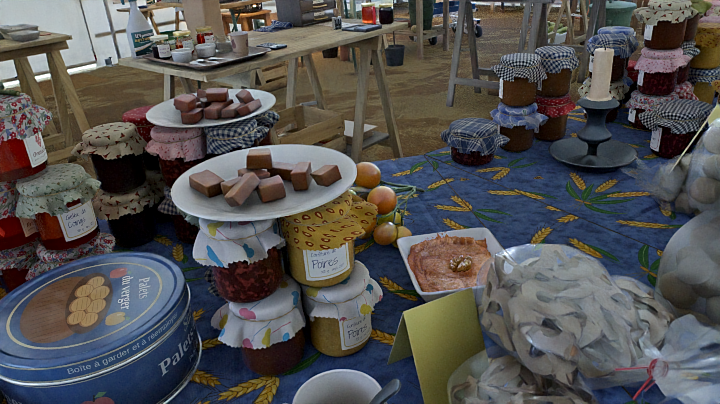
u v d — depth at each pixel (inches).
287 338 21.20
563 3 196.07
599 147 40.82
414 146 129.36
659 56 41.68
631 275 27.13
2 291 29.50
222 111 30.69
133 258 24.80
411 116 149.63
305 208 19.14
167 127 30.39
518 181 37.56
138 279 23.22
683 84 45.76
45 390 19.21
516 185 37.03
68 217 24.99
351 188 32.17
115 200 30.99
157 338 20.56
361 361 22.98
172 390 21.73
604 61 35.77
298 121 108.90
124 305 21.62
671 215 32.11
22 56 113.59
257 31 103.51
